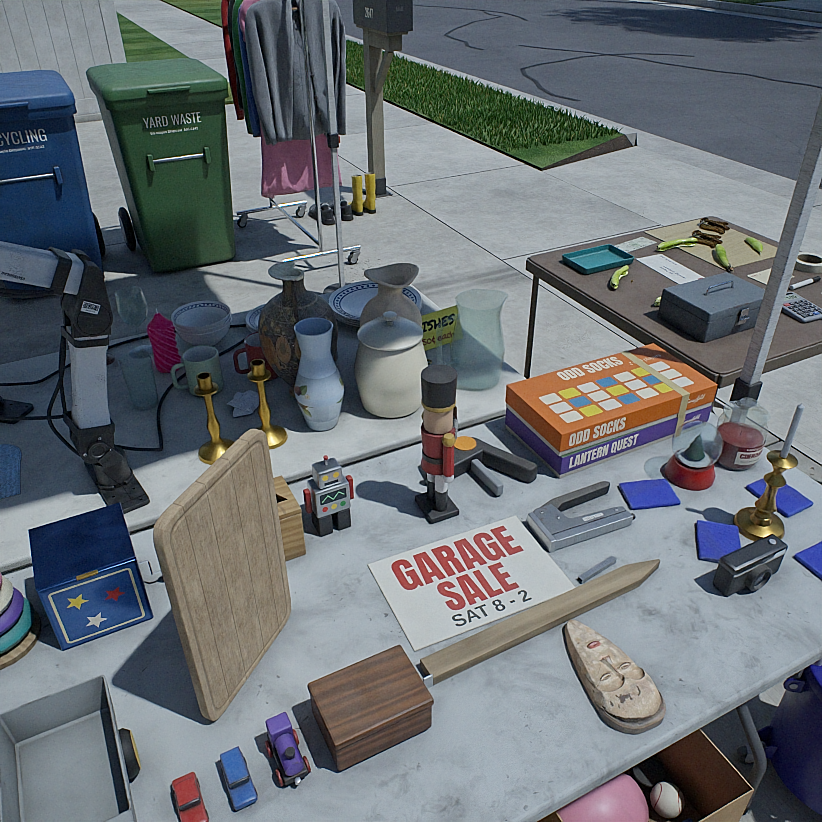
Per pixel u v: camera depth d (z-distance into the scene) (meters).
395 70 8.828
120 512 1.198
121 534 1.156
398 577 1.263
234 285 3.981
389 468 1.510
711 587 1.244
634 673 1.073
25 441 1.592
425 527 1.367
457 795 0.956
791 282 2.296
